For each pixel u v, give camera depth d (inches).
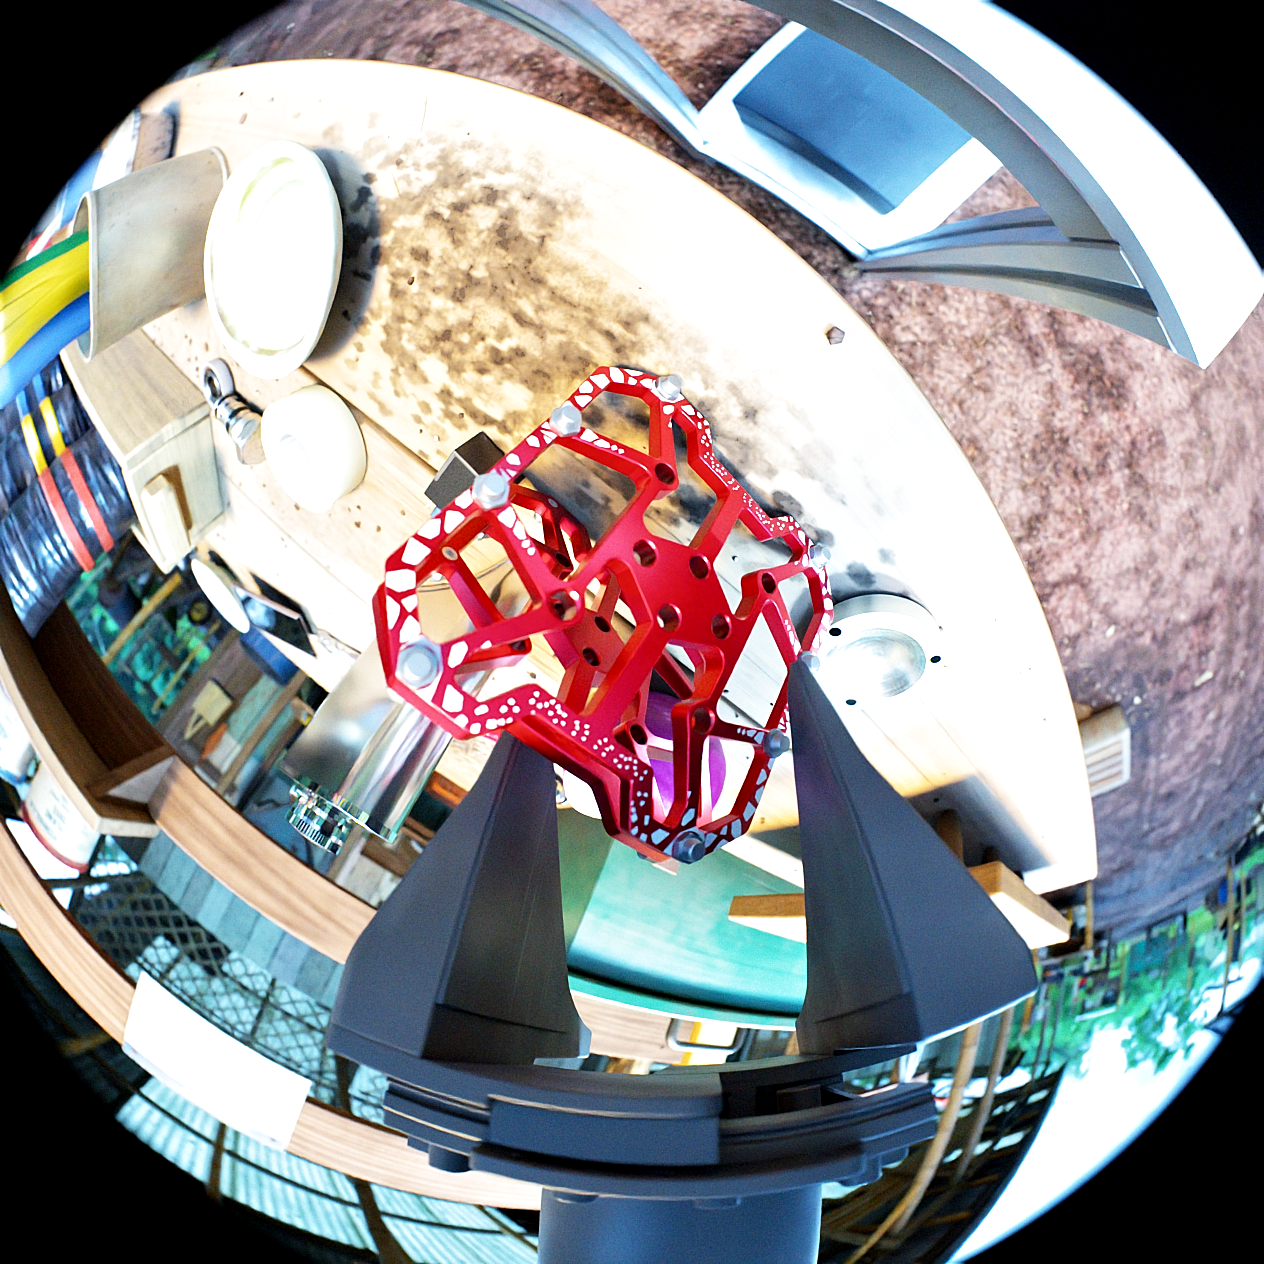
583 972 9.21
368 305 4.23
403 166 2.67
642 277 3.44
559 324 4.00
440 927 2.11
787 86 8.42
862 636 5.26
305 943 71.10
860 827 2.31
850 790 2.52
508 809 3.00
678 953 10.78
